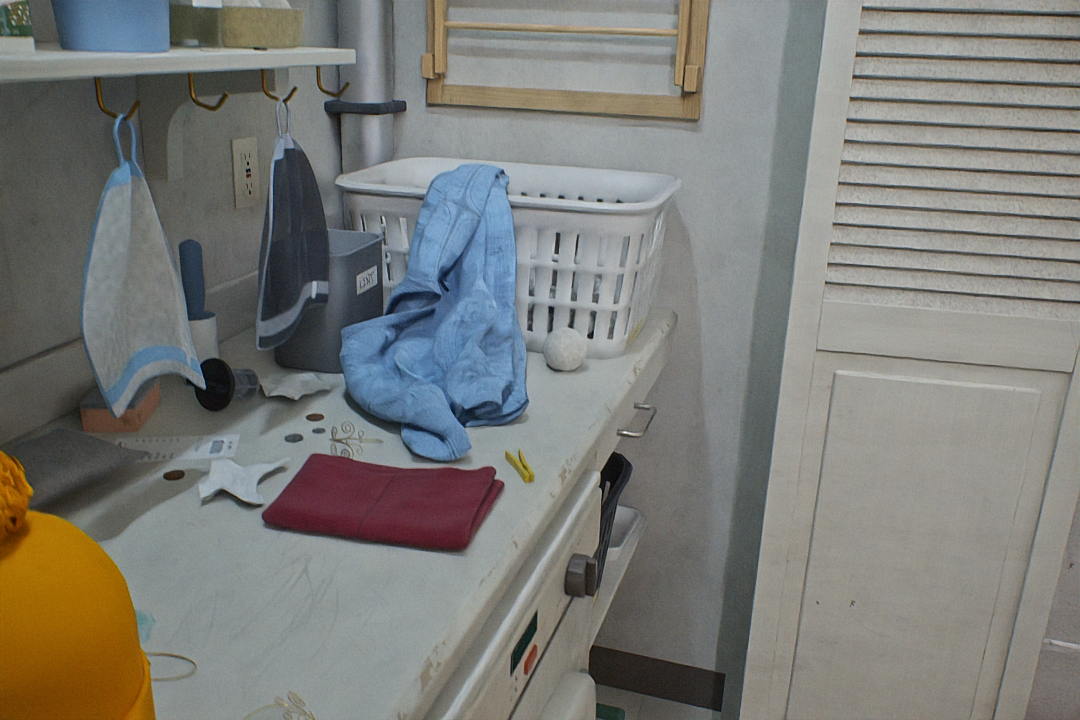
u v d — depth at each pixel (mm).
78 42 956
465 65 1857
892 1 1416
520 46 1814
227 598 896
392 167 1799
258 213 1685
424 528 990
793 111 1655
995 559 1653
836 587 1730
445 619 875
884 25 1428
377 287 1541
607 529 1644
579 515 1212
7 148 1164
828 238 1535
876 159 1488
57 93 1226
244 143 1610
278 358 1487
